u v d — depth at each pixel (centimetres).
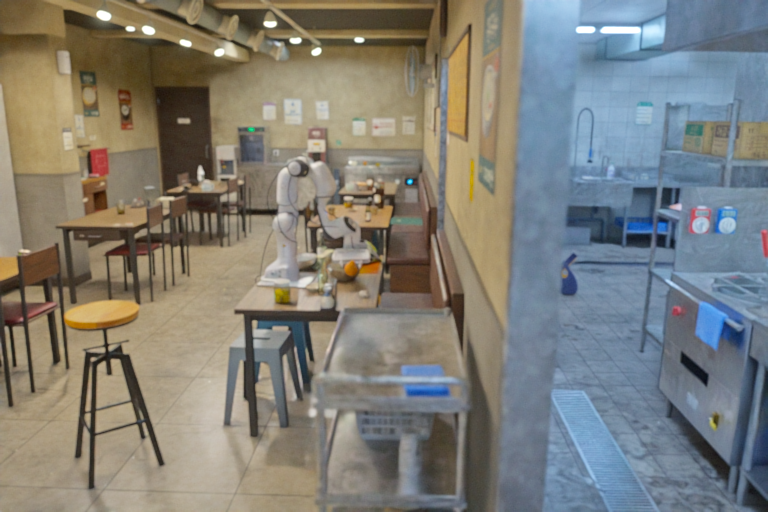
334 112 1007.1
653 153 811.9
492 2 183.9
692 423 296.7
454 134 326.9
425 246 565.0
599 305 538.3
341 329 231.7
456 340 216.1
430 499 178.6
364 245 326.4
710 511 255.5
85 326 257.8
